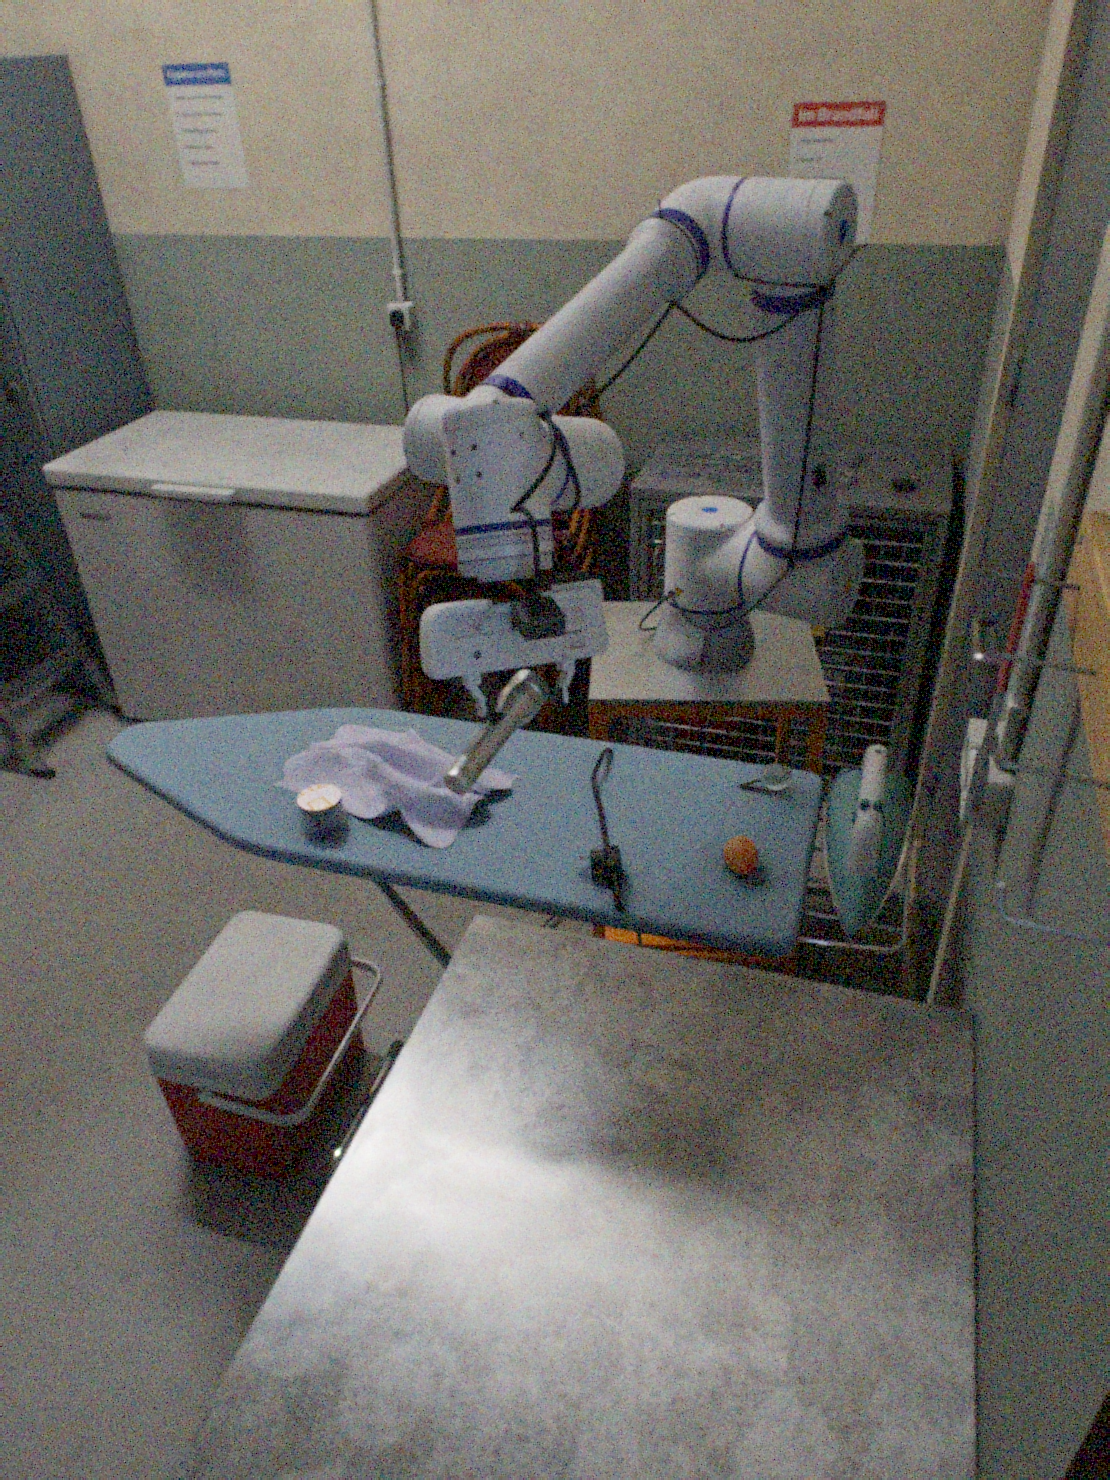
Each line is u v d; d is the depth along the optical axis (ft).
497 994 4.034
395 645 9.665
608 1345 2.943
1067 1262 2.137
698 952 7.566
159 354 11.005
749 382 9.335
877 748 4.583
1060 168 6.227
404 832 4.881
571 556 9.369
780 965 8.024
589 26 8.244
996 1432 2.535
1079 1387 1.931
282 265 10.069
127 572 9.989
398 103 8.974
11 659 11.827
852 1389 2.826
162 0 9.105
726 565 6.191
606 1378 2.871
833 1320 2.978
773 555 5.878
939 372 8.820
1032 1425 2.217
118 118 9.784
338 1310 3.050
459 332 9.894
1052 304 5.649
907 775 9.980
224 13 9.008
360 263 9.826
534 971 4.126
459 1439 2.759
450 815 4.945
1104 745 2.234
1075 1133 2.225
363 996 7.911
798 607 6.049
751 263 4.775
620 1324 2.989
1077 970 2.422
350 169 9.392
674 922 4.335
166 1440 5.434
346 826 4.933
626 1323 2.991
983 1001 3.727
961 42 7.597
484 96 8.741
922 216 8.252
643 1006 3.959
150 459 9.647
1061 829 2.836
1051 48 6.884
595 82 8.440
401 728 5.618
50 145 9.571
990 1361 2.721
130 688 10.834
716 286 8.988
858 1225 3.210
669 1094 3.628
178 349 10.905
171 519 9.486
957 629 8.068
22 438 10.078
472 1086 3.684
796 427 5.278
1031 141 7.373
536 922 8.505
